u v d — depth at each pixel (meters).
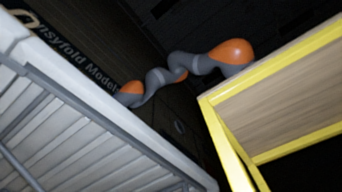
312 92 0.427
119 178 0.618
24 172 0.454
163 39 6.788
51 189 0.633
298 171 9.182
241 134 0.509
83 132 0.463
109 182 0.630
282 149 0.542
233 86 0.373
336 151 8.593
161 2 4.958
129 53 3.001
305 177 8.815
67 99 0.361
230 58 0.695
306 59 0.369
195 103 5.727
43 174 0.561
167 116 2.772
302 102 0.446
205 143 3.799
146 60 3.681
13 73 0.321
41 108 0.405
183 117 3.526
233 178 0.230
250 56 0.681
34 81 0.331
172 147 0.538
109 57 2.233
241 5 6.226
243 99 0.427
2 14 0.285
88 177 0.600
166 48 7.069
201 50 7.170
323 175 8.417
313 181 8.503
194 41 6.924
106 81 1.817
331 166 8.457
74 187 0.635
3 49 0.295
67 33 1.736
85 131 0.461
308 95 0.433
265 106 0.446
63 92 0.358
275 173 9.817
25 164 0.508
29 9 1.452
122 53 2.714
